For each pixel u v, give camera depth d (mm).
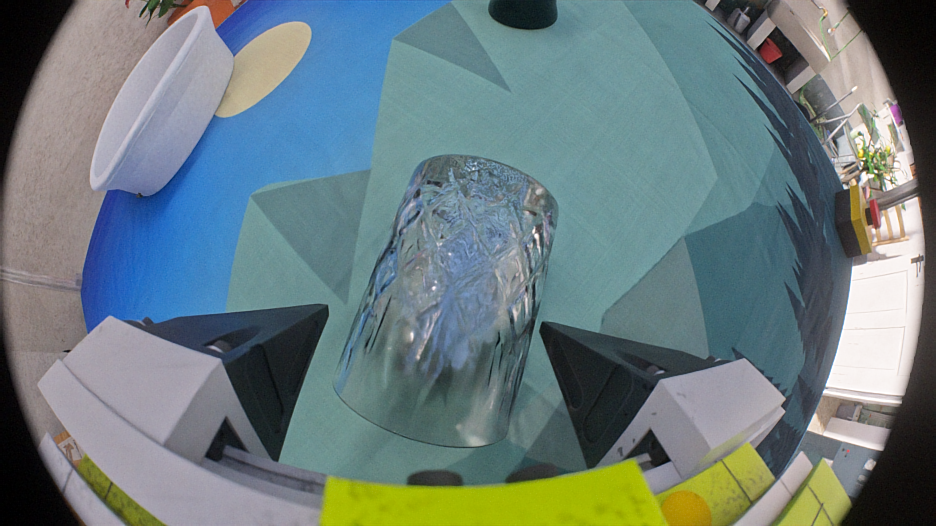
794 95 1120
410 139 176
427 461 147
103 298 187
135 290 180
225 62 190
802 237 145
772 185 155
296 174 179
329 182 176
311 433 153
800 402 120
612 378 64
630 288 155
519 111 175
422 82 183
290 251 171
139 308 177
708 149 164
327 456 150
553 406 148
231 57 203
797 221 148
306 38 203
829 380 561
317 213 173
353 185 174
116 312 180
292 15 215
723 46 181
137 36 224
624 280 156
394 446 150
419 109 179
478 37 188
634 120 170
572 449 143
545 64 180
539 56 182
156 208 191
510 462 144
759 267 148
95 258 200
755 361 137
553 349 100
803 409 117
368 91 185
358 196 173
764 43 1068
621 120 170
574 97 175
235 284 171
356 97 185
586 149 168
